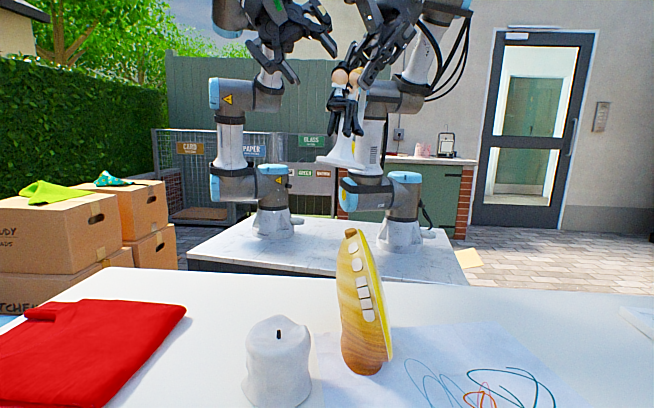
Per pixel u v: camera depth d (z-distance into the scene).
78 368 0.362
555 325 0.510
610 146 3.482
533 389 0.378
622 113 3.404
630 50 3.271
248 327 0.478
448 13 0.635
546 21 3.253
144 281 0.608
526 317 0.529
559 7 3.220
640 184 3.552
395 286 0.621
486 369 0.408
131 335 0.421
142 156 3.317
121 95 2.971
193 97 3.605
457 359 0.424
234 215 3.273
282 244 0.879
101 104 2.733
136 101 3.176
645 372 0.412
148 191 1.661
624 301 0.593
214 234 3.143
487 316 0.529
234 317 0.502
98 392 0.330
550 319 0.526
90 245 1.291
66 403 0.322
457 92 3.442
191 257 0.802
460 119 3.500
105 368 0.360
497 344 0.458
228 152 0.827
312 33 0.519
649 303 0.589
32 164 2.151
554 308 0.560
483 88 3.420
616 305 0.578
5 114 1.968
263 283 0.616
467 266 1.890
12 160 2.021
